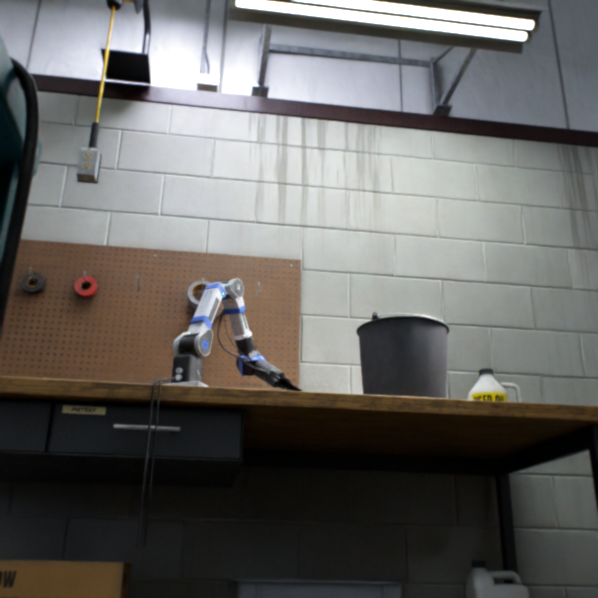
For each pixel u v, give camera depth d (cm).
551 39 384.5
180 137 305.6
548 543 263.0
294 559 248.0
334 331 282.3
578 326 299.2
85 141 298.0
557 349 293.7
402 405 189.2
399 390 202.0
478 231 309.7
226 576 242.8
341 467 253.2
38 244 275.2
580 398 286.9
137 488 249.2
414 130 325.1
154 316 271.1
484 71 365.6
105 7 344.0
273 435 224.7
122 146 299.8
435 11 270.3
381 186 311.1
